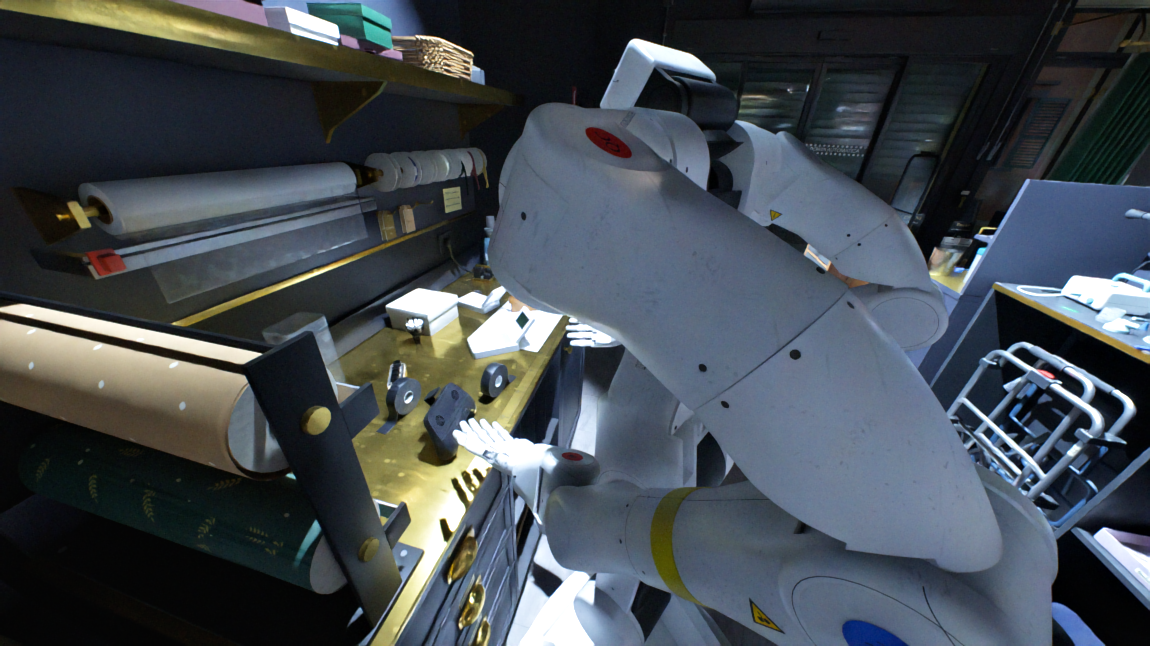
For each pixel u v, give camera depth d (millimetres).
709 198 178
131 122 567
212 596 496
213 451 295
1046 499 1330
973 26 2813
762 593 191
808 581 160
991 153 3137
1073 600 1264
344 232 995
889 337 148
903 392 136
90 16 354
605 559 333
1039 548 148
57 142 499
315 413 325
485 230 1617
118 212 486
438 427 711
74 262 474
